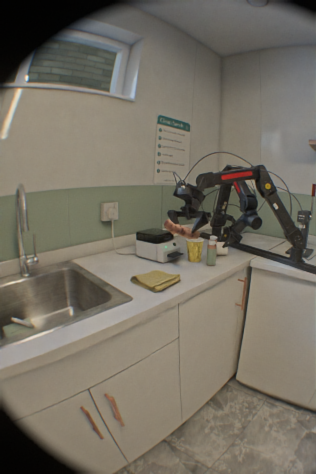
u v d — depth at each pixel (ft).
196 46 4.145
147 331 2.134
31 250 2.596
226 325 3.527
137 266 3.061
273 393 3.739
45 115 2.276
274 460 2.430
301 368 3.327
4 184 2.078
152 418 2.406
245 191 3.589
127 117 3.430
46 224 2.740
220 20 3.170
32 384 1.141
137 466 2.263
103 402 1.741
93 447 1.605
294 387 3.446
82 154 2.977
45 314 2.508
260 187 2.939
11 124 1.892
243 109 5.097
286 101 4.406
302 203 4.767
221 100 5.386
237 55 4.729
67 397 1.407
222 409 3.749
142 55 3.176
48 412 1.225
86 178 3.142
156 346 2.275
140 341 2.074
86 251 3.340
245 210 3.572
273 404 3.797
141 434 2.263
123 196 3.776
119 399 1.914
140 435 2.249
